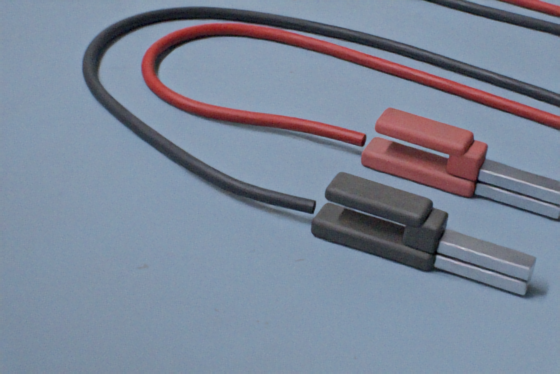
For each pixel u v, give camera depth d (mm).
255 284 320
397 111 367
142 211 337
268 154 367
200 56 407
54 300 305
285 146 372
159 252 325
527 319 324
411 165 364
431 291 327
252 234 336
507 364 309
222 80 397
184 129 372
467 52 434
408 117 365
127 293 310
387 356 305
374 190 333
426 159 367
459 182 361
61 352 291
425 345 310
